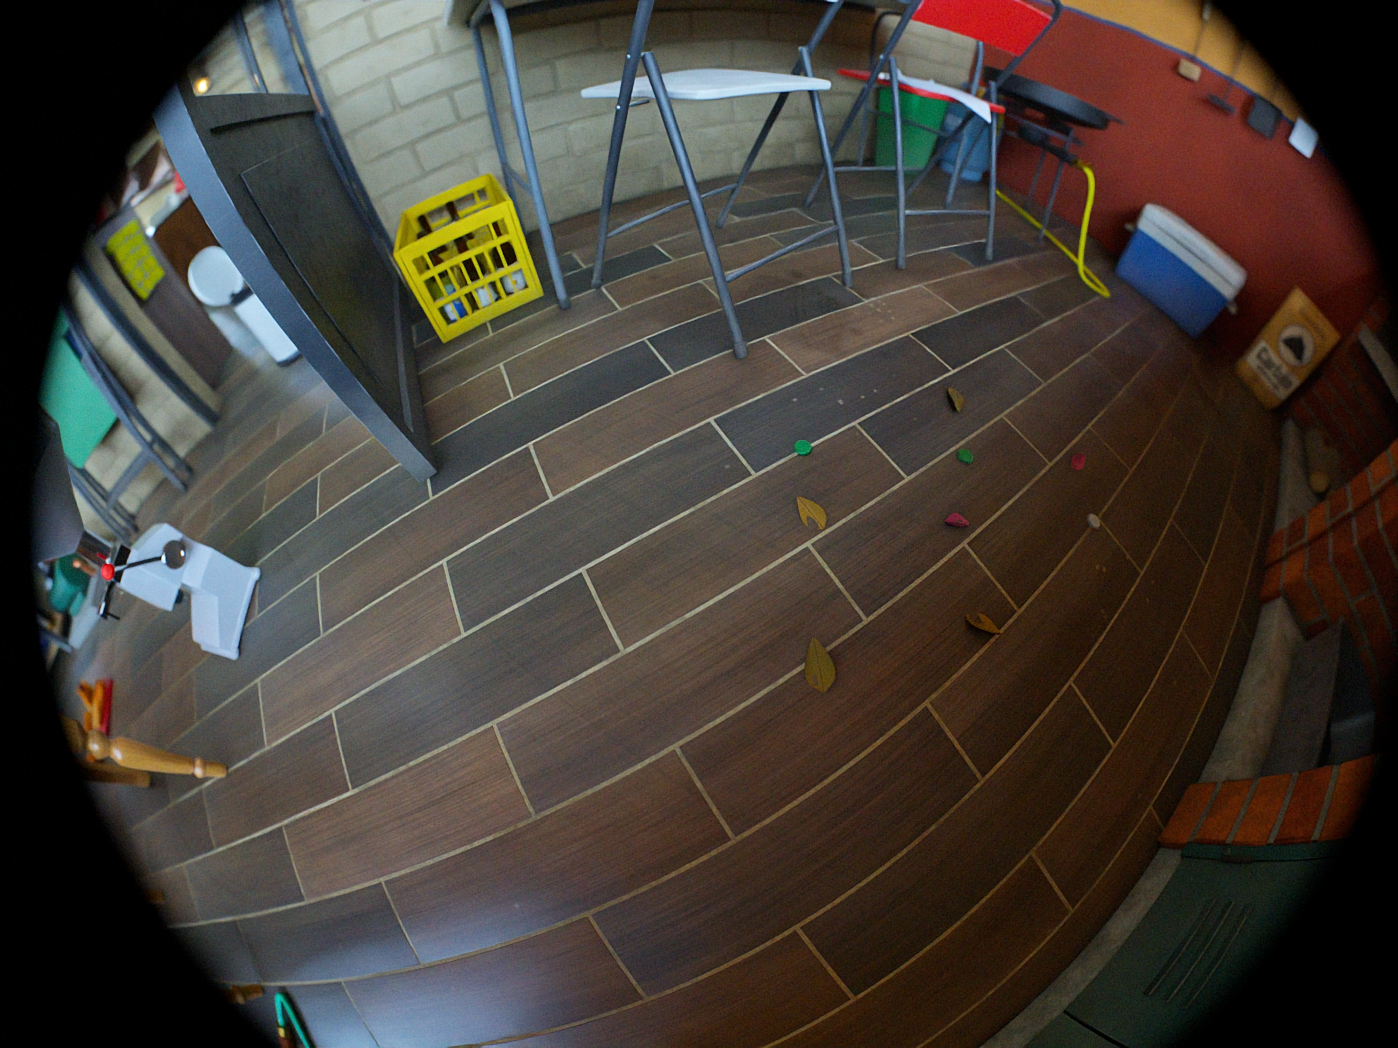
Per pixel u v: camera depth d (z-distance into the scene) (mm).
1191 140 643
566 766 438
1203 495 613
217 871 245
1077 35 712
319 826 351
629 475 641
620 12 681
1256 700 342
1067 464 648
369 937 280
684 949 329
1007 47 530
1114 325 913
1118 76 714
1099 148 1008
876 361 767
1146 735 406
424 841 371
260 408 809
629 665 502
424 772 418
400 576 557
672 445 668
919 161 1372
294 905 271
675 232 1058
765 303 861
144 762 185
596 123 948
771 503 613
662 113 450
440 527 600
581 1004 281
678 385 735
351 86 476
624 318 844
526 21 593
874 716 465
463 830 386
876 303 870
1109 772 391
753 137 1226
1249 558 530
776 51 956
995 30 482
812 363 761
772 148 1296
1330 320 464
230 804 324
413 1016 226
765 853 390
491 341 832
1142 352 858
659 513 607
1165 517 588
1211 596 500
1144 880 288
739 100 1077
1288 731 269
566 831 398
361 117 558
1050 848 355
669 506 613
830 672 488
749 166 838
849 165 1448
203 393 760
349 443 704
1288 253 527
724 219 1024
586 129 949
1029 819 380
